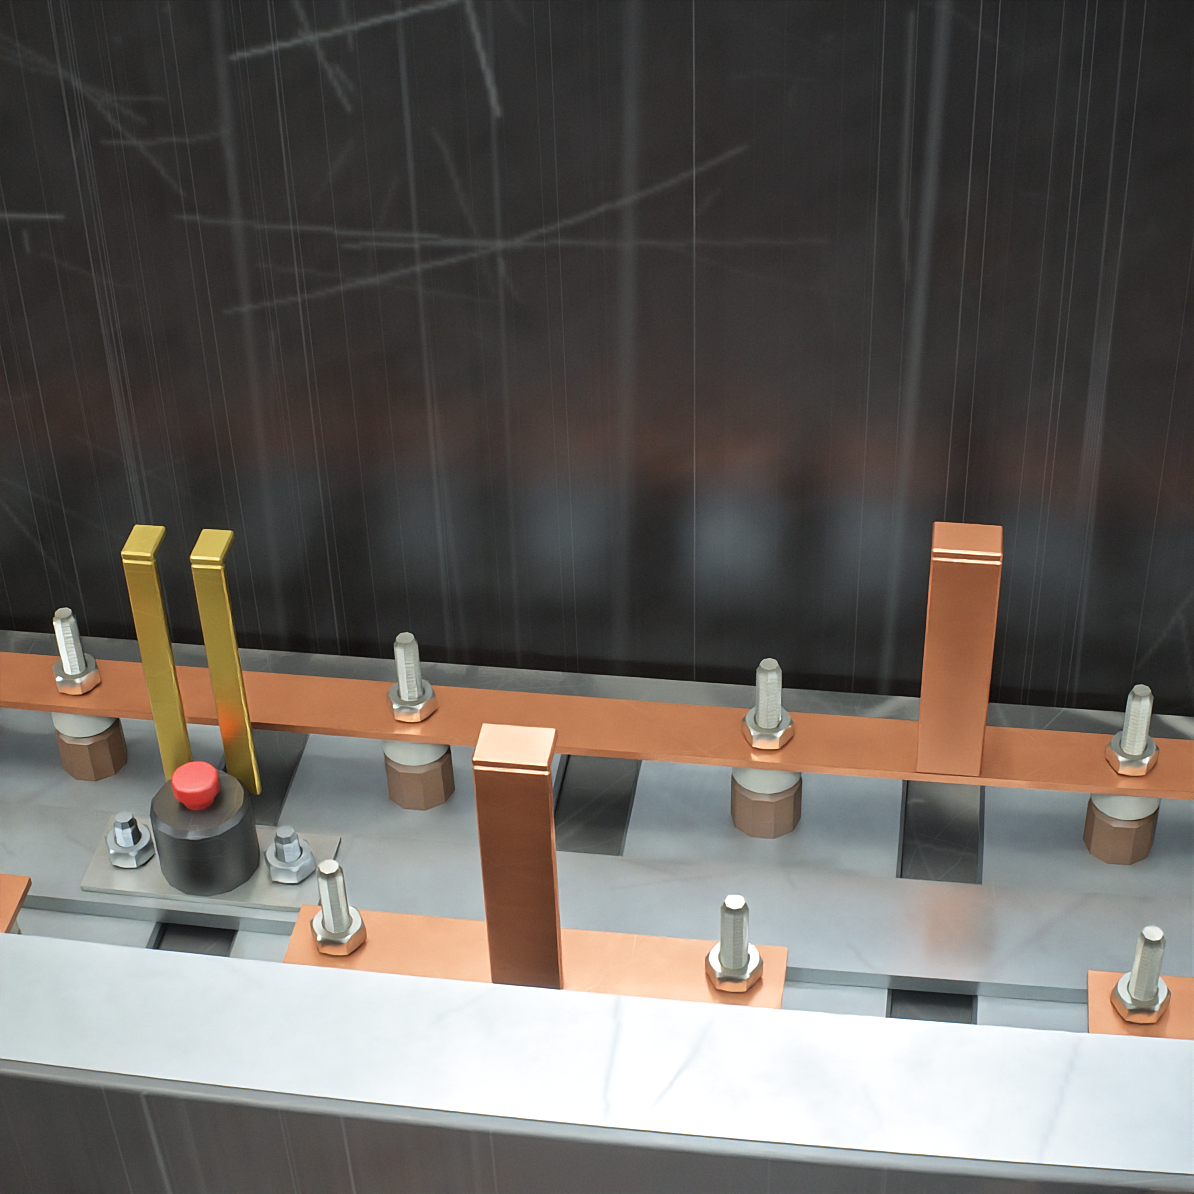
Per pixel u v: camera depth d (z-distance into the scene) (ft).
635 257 1.145
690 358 1.177
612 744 1.161
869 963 1.099
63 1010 0.864
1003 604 1.244
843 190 1.105
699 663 1.300
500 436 1.224
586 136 1.107
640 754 1.157
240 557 1.301
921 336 1.149
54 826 1.188
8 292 1.211
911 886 1.139
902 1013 1.100
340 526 1.277
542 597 1.287
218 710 1.122
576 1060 0.841
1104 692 1.271
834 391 1.176
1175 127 1.058
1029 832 1.181
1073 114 1.062
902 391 1.170
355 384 1.216
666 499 1.233
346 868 1.159
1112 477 1.183
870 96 1.072
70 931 1.142
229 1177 0.498
